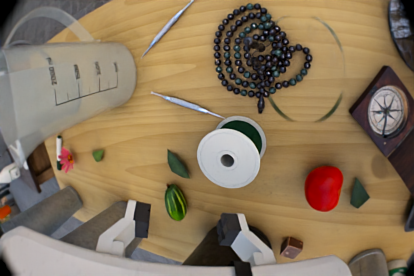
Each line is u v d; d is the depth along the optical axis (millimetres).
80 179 533
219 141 254
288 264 95
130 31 312
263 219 348
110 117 395
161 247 494
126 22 309
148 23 296
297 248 316
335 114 247
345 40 207
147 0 281
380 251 269
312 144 274
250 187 334
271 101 275
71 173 547
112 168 448
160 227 460
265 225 351
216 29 266
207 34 273
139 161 405
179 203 365
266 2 228
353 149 251
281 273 89
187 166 365
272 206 332
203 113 319
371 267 244
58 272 58
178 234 445
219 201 367
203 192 373
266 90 273
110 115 393
